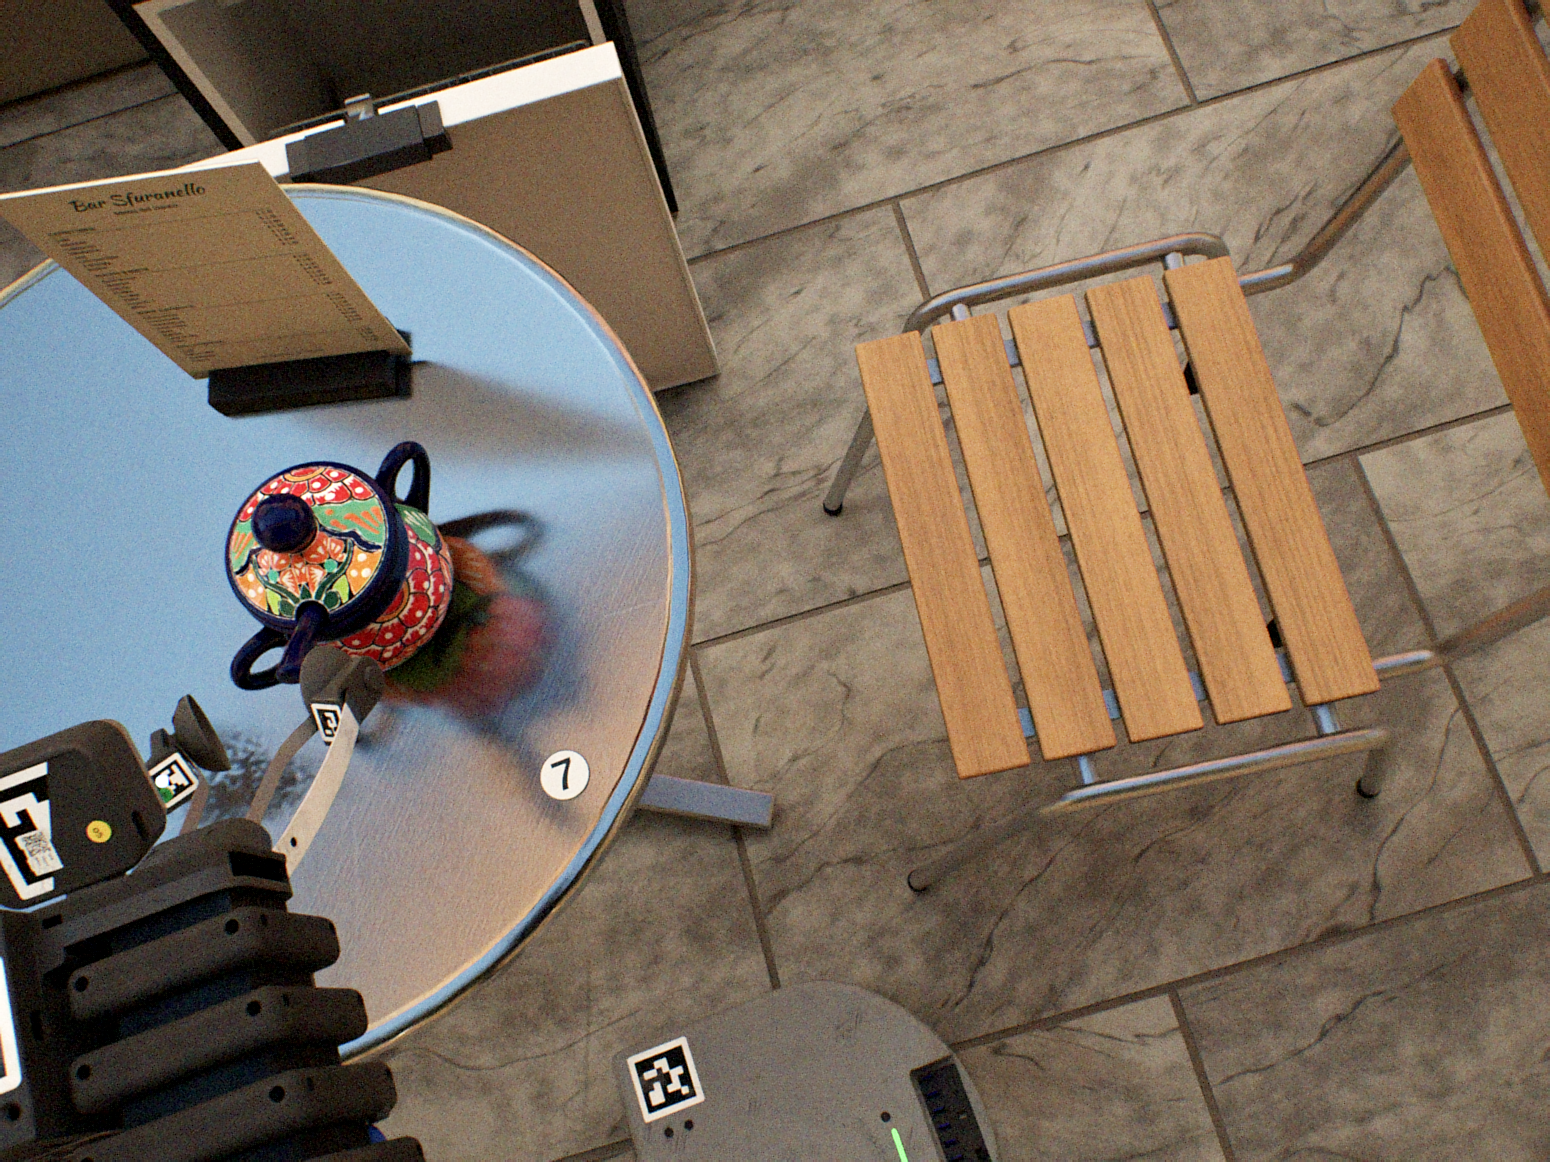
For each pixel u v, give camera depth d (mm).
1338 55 1713
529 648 821
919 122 1753
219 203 712
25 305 936
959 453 1611
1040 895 1450
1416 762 1448
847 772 1512
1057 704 1058
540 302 892
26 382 917
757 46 1816
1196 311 1144
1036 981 1425
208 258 760
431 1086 1463
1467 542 1512
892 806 1495
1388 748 1059
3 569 877
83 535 878
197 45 1344
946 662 1077
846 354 1667
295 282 790
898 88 1772
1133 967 1419
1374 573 1513
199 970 306
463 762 804
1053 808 1059
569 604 826
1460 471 1537
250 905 328
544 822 788
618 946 1484
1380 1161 1339
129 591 862
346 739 576
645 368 1619
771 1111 1266
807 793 1510
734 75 1806
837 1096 1263
